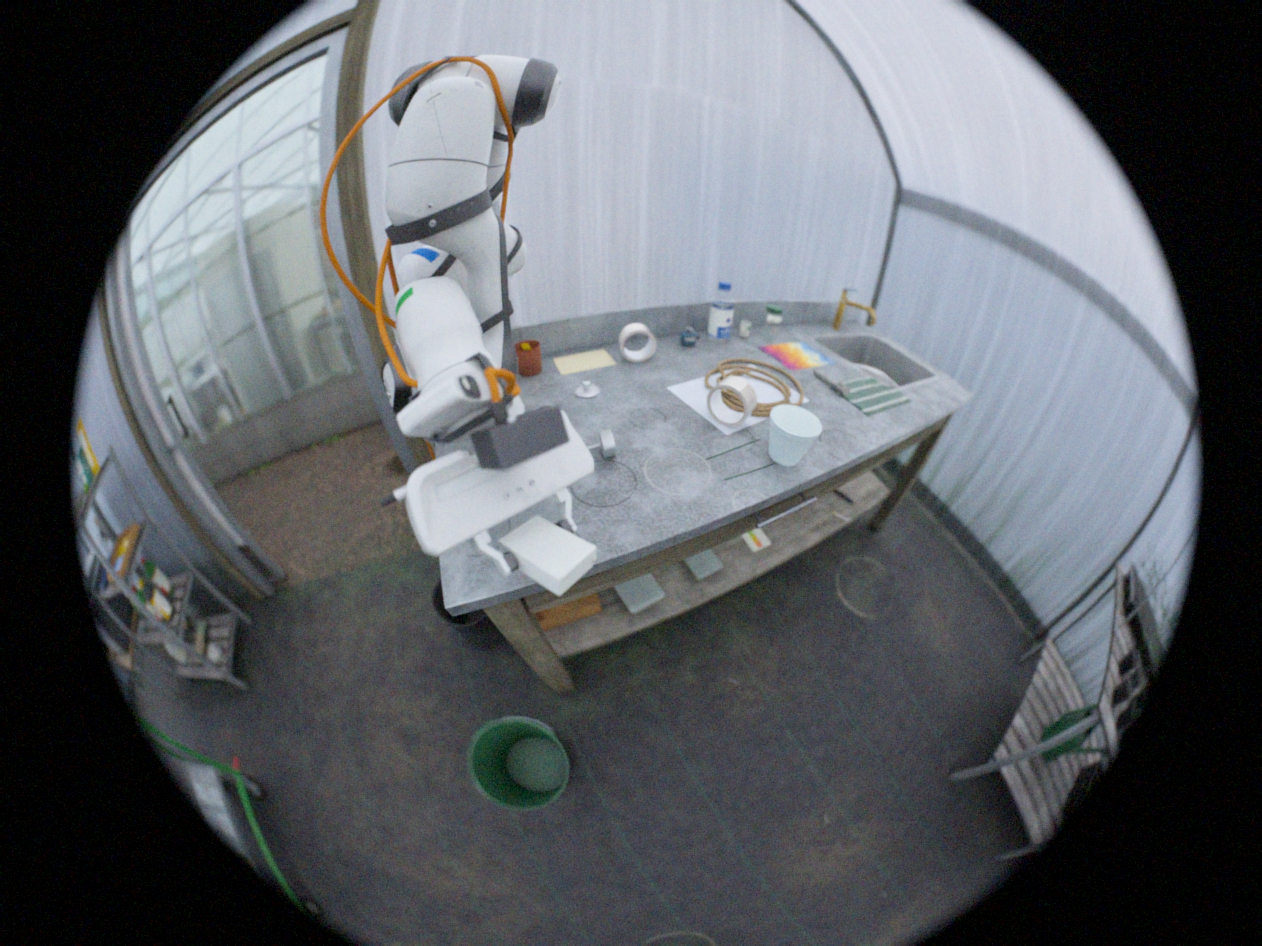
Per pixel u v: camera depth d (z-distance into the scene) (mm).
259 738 500
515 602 535
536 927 300
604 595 1122
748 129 828
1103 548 491
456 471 287
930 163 830
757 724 946
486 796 571
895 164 1010
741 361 961
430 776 718
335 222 545
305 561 1282
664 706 1016
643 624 1047
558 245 923
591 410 756
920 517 1631
